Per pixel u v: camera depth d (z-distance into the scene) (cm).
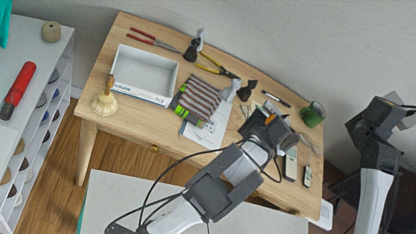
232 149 57.8
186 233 99.8
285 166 102.2
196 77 109.9
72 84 181.3
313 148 106.4
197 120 105.9
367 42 73.2
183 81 110.0
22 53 127.0
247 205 101.7
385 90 83.1
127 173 183.5
